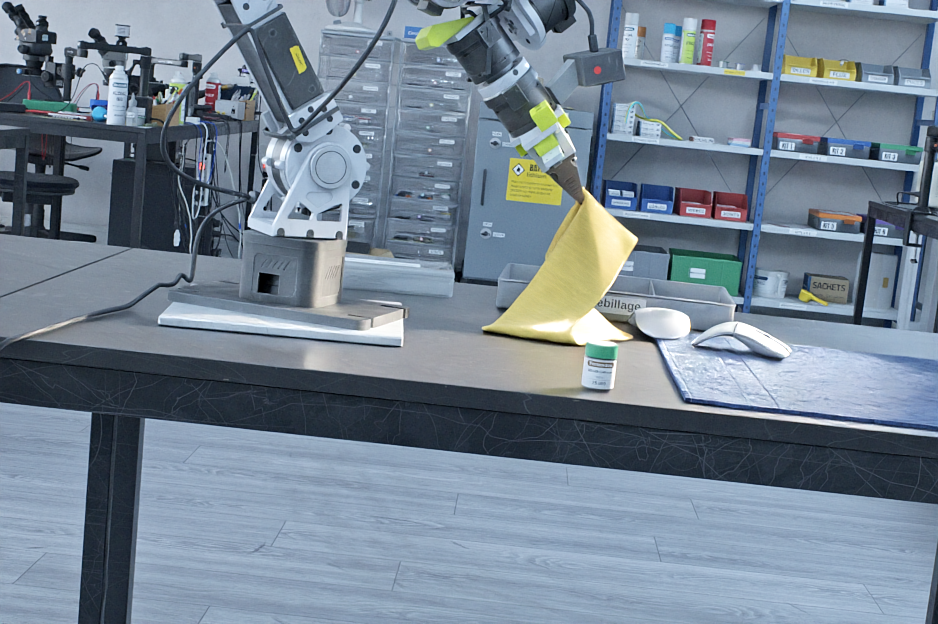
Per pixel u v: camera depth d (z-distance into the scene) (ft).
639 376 4.435
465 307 5.489
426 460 12.966
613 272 5.097
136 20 24.658
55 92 23.895
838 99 24.422
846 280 23.964
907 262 22.450
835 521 12.345
